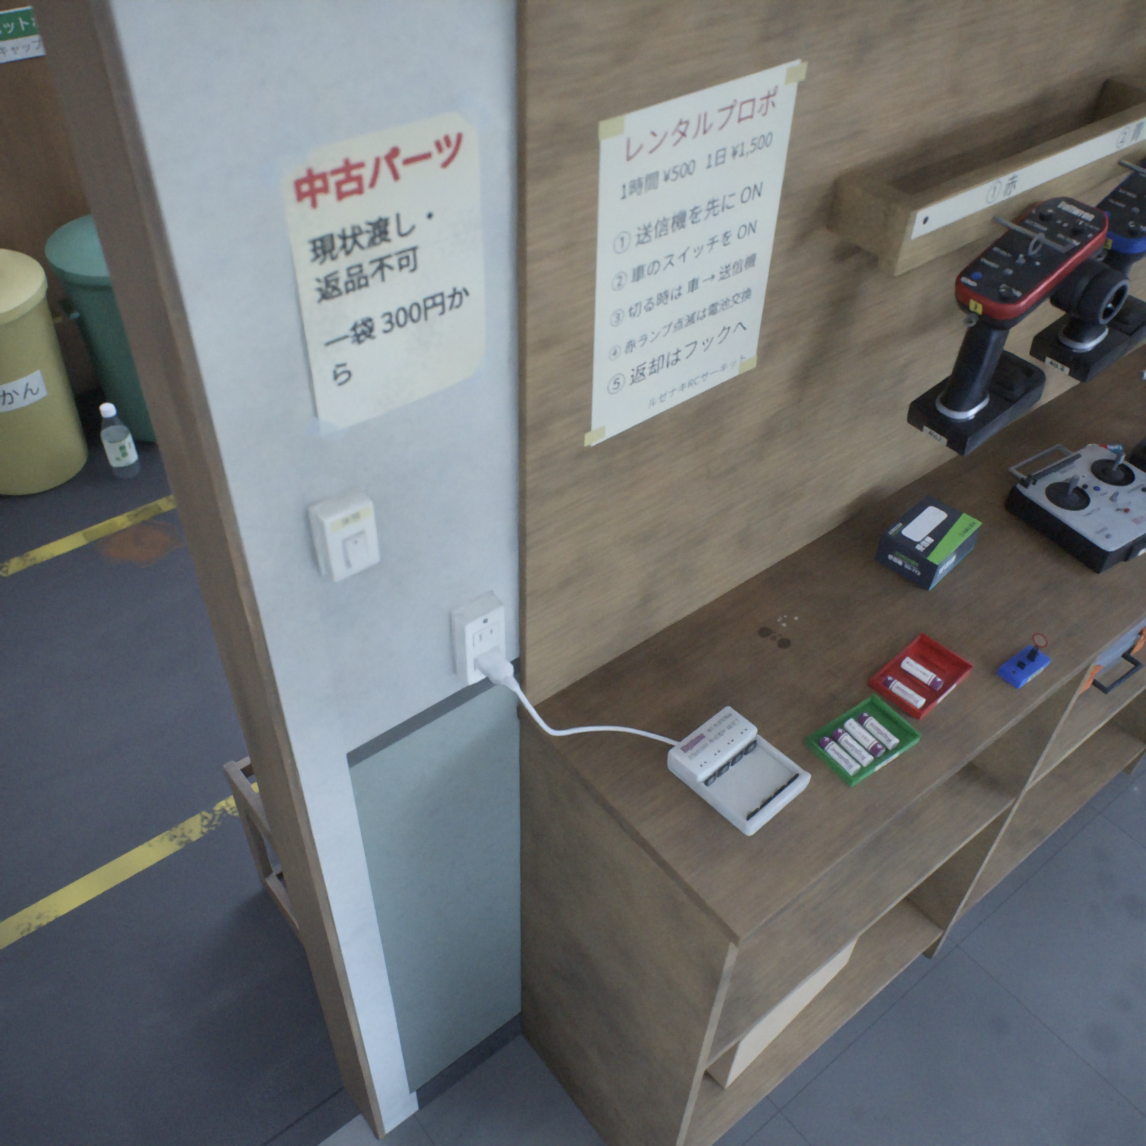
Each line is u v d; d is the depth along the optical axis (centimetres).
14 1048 175.4
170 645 237.7
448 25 69.5
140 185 62.7
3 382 247.8
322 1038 178.3
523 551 104.1
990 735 120.0
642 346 97.3
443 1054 164.6
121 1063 174.3
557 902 138.7
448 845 129.3
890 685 122.9
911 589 136.1
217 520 80.5
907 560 135.8
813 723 120.4
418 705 109.3
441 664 107.8
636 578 119.1
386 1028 146.9
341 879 118.6
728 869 107.0
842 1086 175.7
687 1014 120.8
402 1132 168.4
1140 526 139.6
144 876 197.9
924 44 98.6
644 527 114.4
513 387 92.0
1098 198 138.4
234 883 197.6
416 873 128.2
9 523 263.6
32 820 205.4
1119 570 139.9
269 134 66.0
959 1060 179.3
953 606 134.2
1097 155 111.4
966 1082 176.8
